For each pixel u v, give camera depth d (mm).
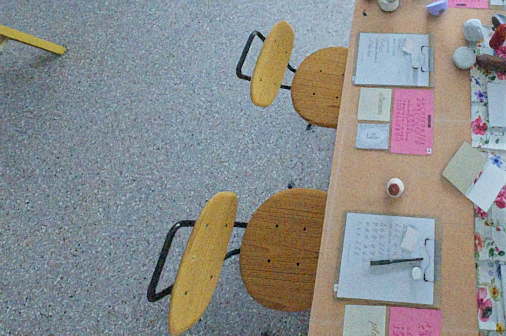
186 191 1801
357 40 1399
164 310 1567
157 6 2339
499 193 1134
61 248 1681
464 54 1328
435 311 989
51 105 2017
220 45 2201
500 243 1068
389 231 1080
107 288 1606
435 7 1381
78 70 2120
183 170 1849
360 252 1054
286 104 2019
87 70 2120
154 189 1805
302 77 1634
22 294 1595
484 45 1390
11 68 2126
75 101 2028
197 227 1039
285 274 1260
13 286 1609
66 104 2020
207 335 1526
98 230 1717
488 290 1012
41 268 1642
